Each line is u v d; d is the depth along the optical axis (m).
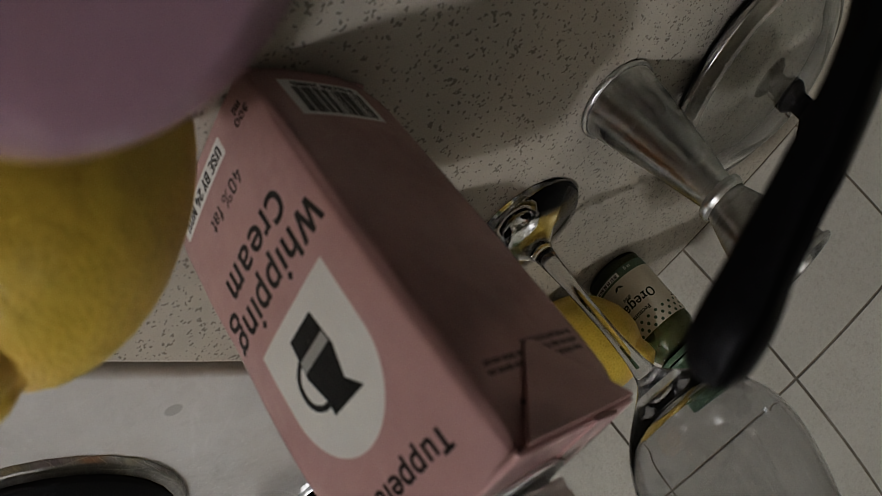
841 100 0.070
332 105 0.167
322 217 0.140
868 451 0.436
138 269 0.098
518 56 0.227
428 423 0.122
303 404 0.147
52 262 0.083
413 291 0.127
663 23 0.264
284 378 0.152
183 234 0.113
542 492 0.128
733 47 0.293
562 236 0.370
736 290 0.071
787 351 0.489
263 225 0.155
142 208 0.096
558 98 0.262
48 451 0.231
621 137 0.273
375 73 0.194
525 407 0.117
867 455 0.436
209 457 0.319
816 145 0.071
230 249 0.165
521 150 0.276
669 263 0.554
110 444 0.255
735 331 0.071
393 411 0.127
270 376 0.156
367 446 0.133
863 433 0.441
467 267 0.142
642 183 0.383
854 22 0.071
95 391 0.224
